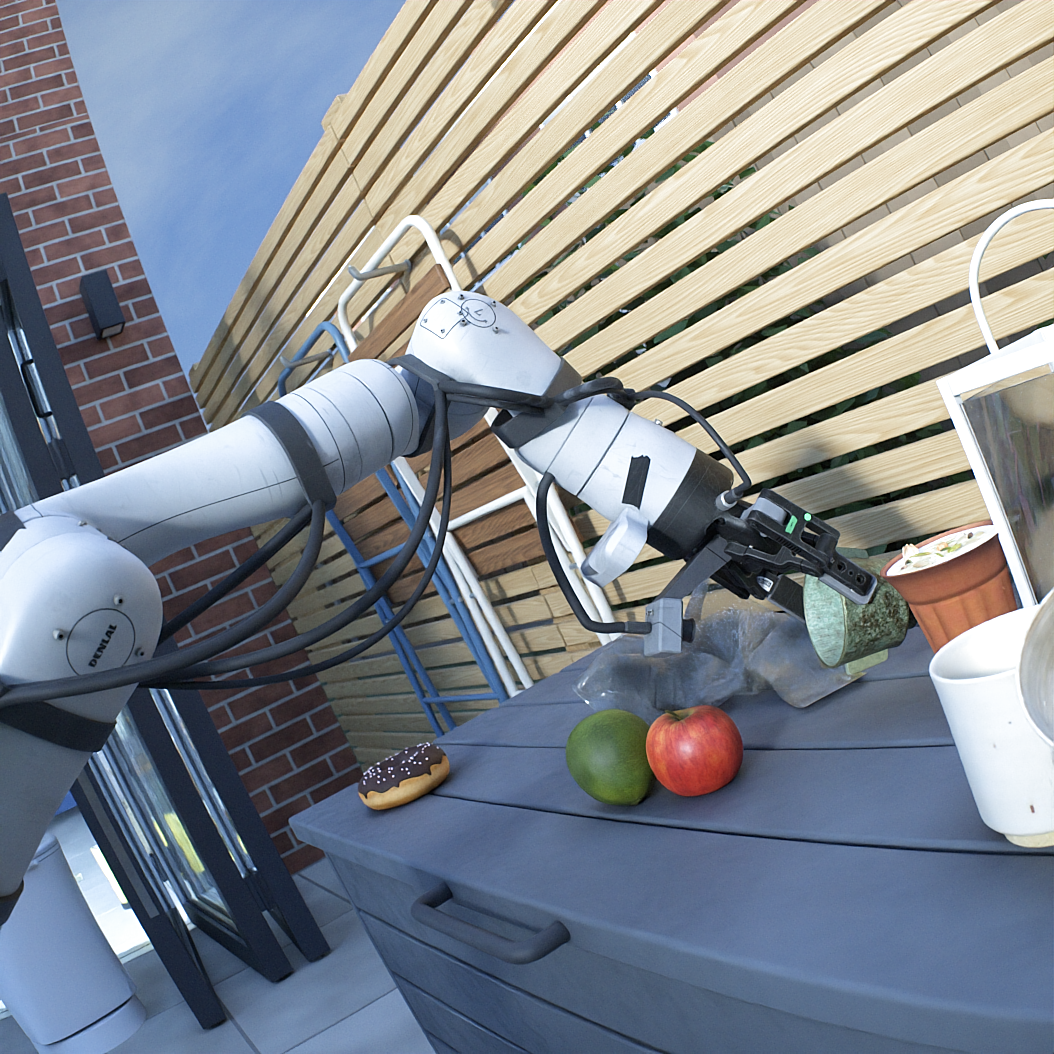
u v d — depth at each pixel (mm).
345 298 1754
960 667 436
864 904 420
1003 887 372
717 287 1125
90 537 446
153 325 3016
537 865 662
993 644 439
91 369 2890
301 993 1928
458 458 1644
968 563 540
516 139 1310
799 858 499
